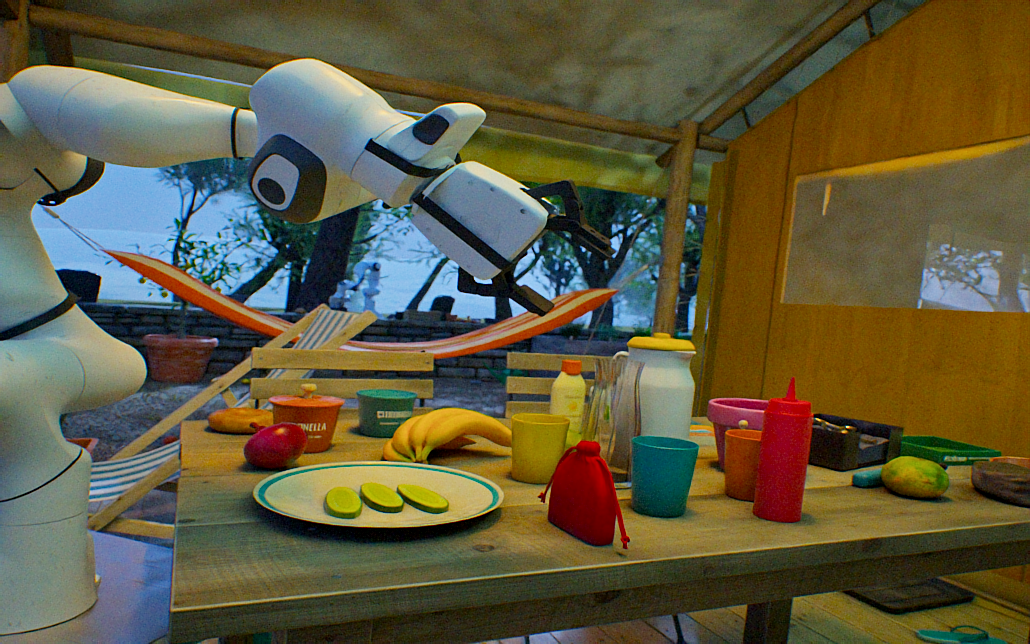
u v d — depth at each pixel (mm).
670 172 3657
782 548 738
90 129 717
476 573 609
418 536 693
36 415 755
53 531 796
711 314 3595
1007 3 2386
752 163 3414
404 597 575
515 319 3432
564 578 635
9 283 786
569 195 613
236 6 2668
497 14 2798
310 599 544
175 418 2317
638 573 667
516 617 693
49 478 786
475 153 3582
